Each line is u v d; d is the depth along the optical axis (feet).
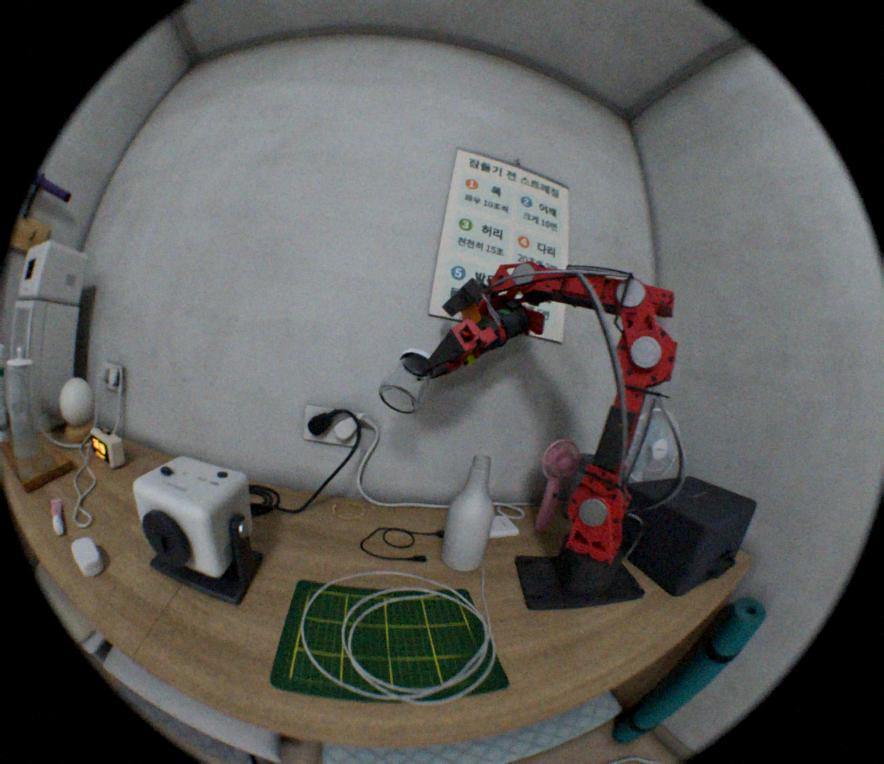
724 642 0.506
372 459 1.880
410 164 1.805
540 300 1.535
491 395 2.035
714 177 1.349
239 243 1.574
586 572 0.974
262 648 0.484
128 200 1.141
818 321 0.593
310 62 1.446
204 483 0.734
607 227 2.217
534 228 2.025
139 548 0.555
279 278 1.672
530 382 2.098
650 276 2.370
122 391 1.330
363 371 1.838
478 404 2.018
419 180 1.830
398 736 0.291
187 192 1.380
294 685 0.385
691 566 0.800
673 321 2.180
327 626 0.695
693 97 1.069
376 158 1.745
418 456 1.947
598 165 2.188
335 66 1.526
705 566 0.797
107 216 1.052
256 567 0.852
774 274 0.979
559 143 2.076
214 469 0.859
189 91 1.051
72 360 0.880
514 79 1.938
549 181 2.042
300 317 1.725
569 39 1.317
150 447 1.450
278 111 1.487
